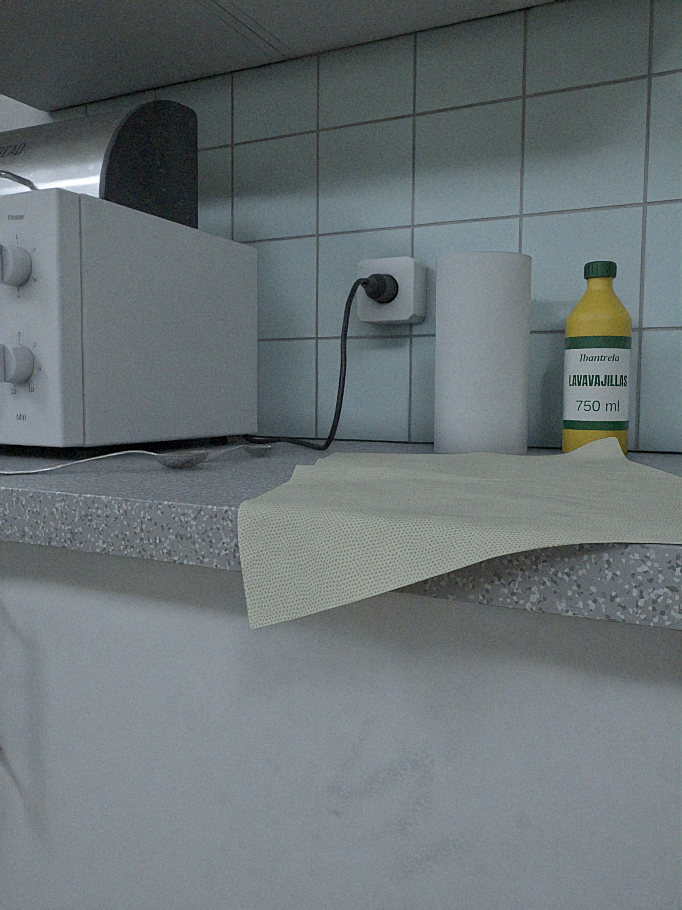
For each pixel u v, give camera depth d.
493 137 0.994
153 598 0.551
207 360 0.957
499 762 0.442
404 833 0.472
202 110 1.193
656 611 0.361
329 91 1.094
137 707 0.564
